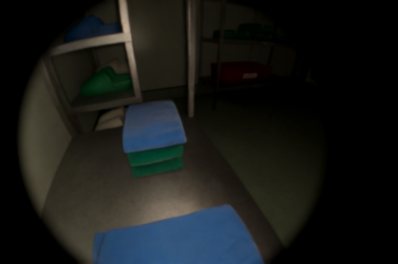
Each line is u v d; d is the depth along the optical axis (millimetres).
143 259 213
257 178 655
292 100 1370
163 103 432
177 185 369
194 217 266
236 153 797
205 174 393
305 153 761
